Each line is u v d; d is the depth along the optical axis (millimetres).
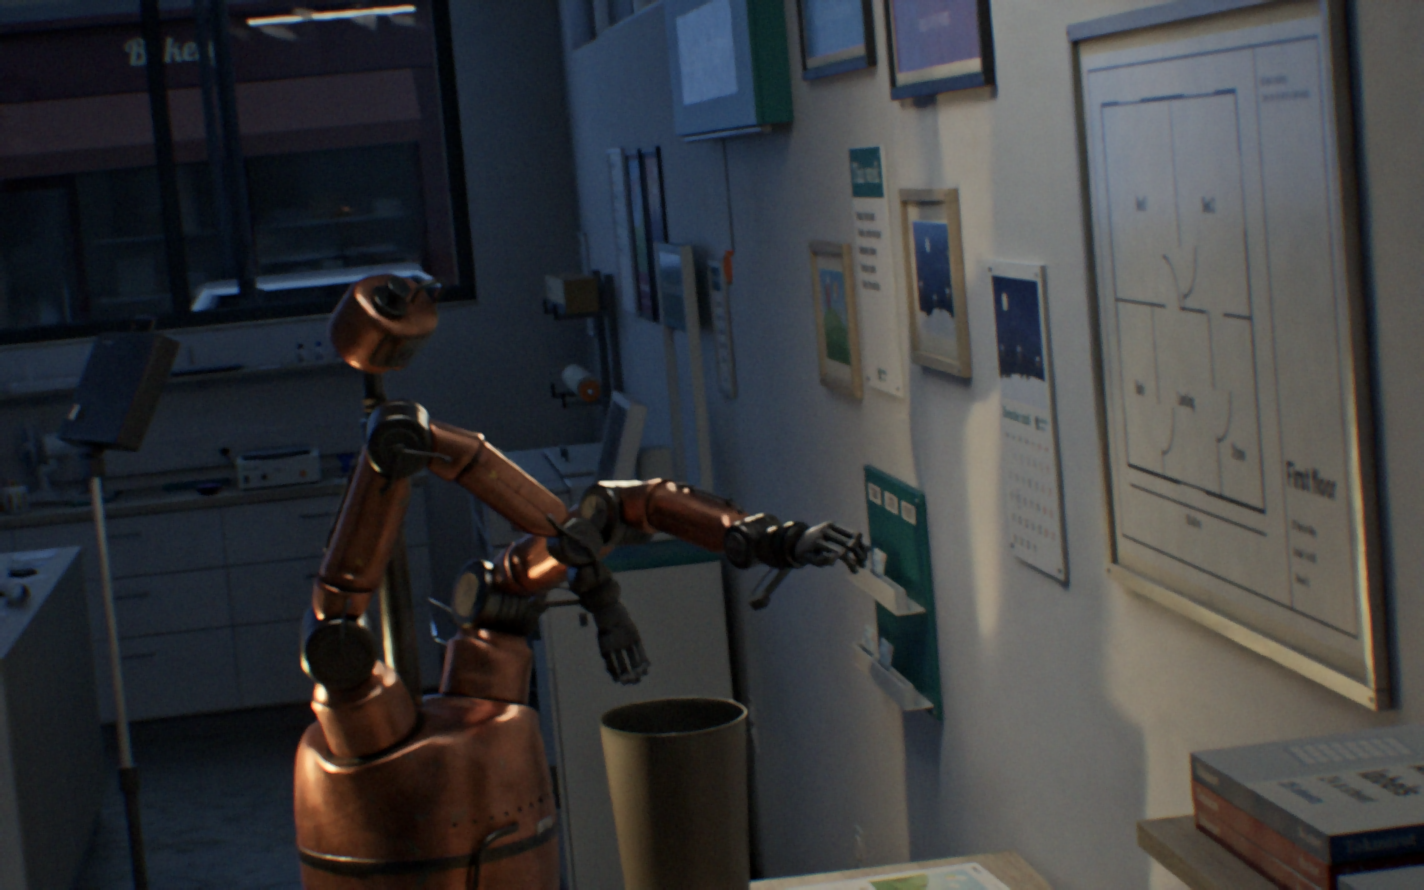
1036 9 3674
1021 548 4032
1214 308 3021
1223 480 3051
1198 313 3079
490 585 4399
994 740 4383
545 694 7453
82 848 8412
